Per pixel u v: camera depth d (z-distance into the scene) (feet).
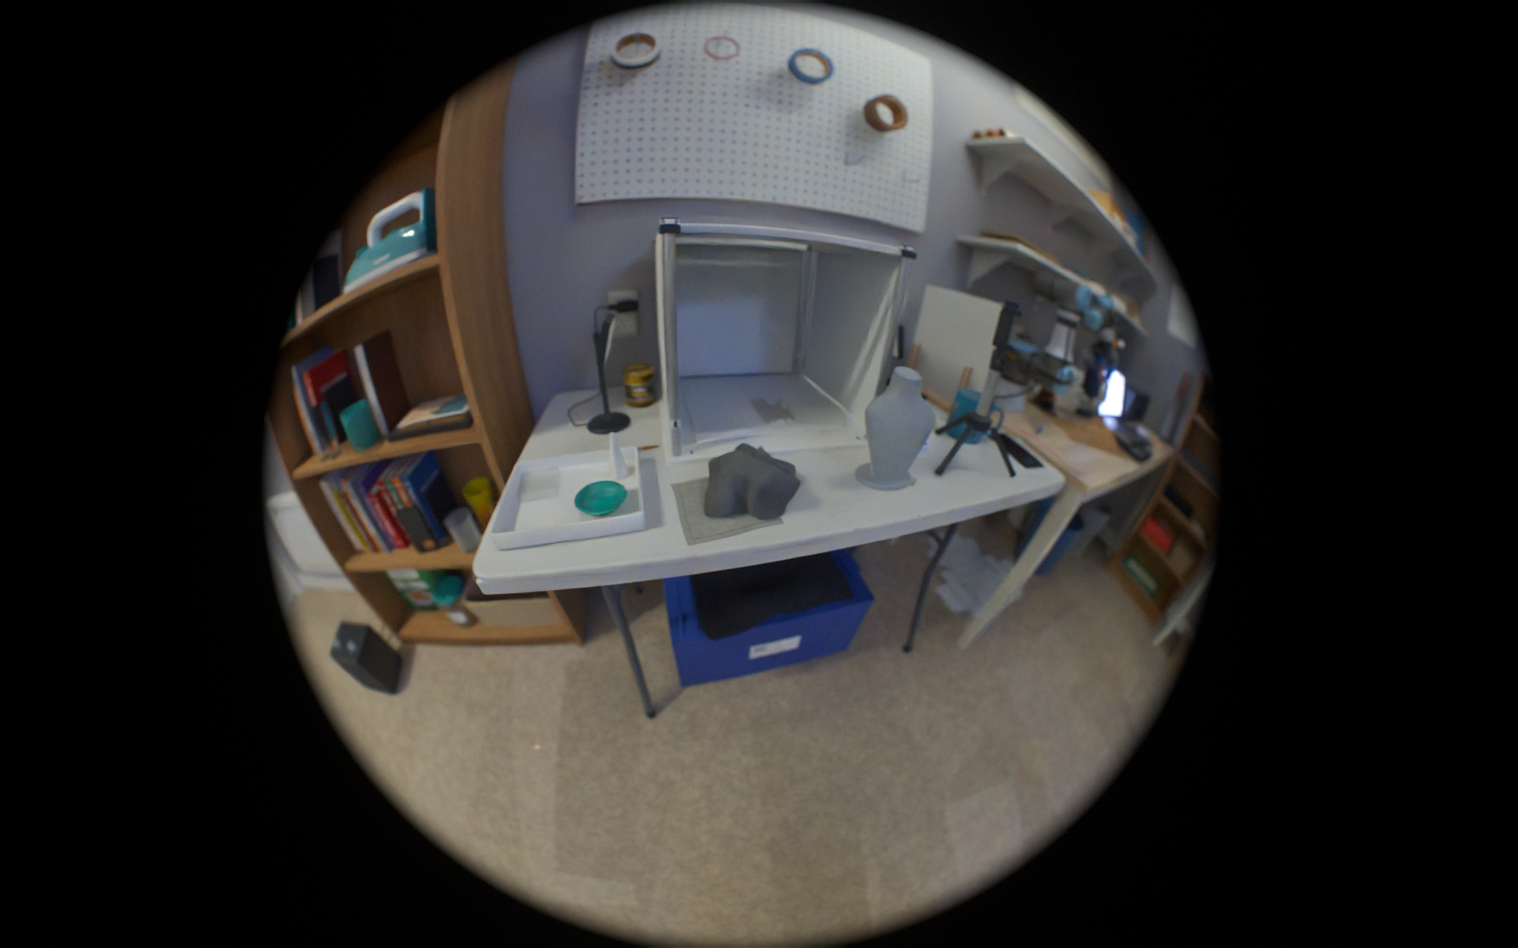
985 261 2.663
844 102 1.715
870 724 2.714
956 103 1.724
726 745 2.575
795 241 2.075
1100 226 2.213
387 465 2.282
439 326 1.998
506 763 2.093
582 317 2.419
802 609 2.502
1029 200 2.413
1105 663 2.702
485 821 1.536
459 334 1.457
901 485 1.708
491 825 1.526
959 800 1.938
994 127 1.864
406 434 1.756
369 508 2.026
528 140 1.491
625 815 1.954
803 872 1.600
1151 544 3.140
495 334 1.923
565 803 1.934
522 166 1.606
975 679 2.977
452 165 0.956
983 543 4.753
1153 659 2.396
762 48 1.338
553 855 1.486
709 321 2.614
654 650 3.338
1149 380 3.383
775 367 2.972
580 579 1.268
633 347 2.668
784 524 1.480
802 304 2.788
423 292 1.799
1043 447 2.286
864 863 1.610
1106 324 2.201
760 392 2.617
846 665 3.258
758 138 1.852
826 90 1.637
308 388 1.282
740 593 2.624
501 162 1.491
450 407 1.988
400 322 1.838
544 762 2.205
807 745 2.579
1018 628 3.443
